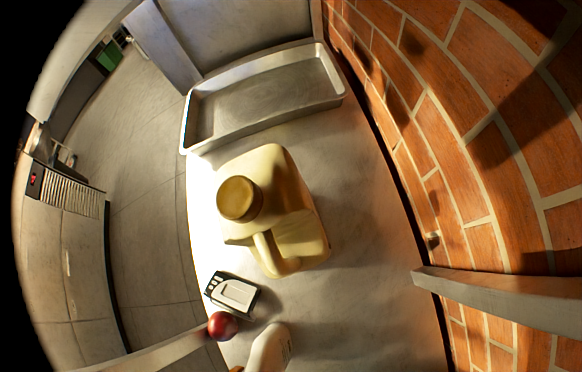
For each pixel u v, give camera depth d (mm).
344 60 584
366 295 417
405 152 420
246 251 441
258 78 564
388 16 241
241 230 200
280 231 269
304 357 383
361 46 404
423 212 422
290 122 518
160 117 854
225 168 237
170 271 651
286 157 244
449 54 178
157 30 300
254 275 428
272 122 494
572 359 57
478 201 233
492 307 159
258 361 249
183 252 671
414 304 410
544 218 128
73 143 1014
